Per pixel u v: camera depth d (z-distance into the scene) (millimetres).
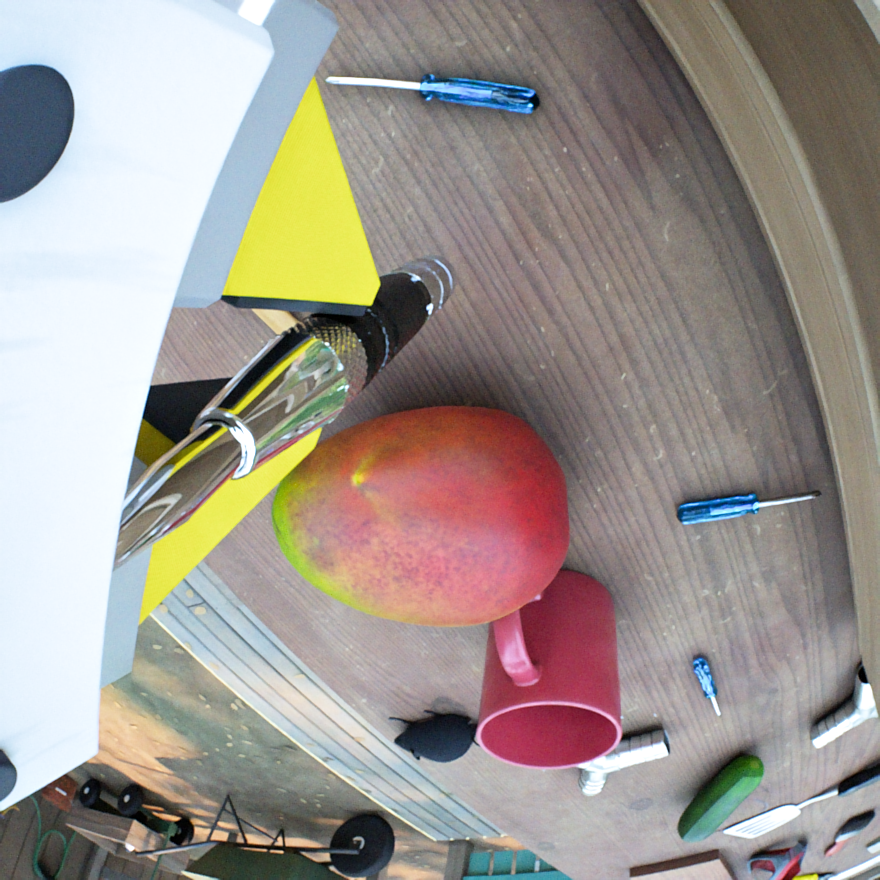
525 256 258
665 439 301
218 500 74
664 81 201
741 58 118
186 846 2522
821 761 491
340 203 64
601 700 290
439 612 247
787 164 138
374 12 200
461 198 247
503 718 348
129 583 59
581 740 334
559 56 203
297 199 57
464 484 235
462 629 408
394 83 213
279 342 73
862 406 176
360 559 235
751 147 163
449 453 238
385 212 255
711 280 249
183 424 68
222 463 55
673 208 234
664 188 229
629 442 305
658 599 368
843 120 85
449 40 205
